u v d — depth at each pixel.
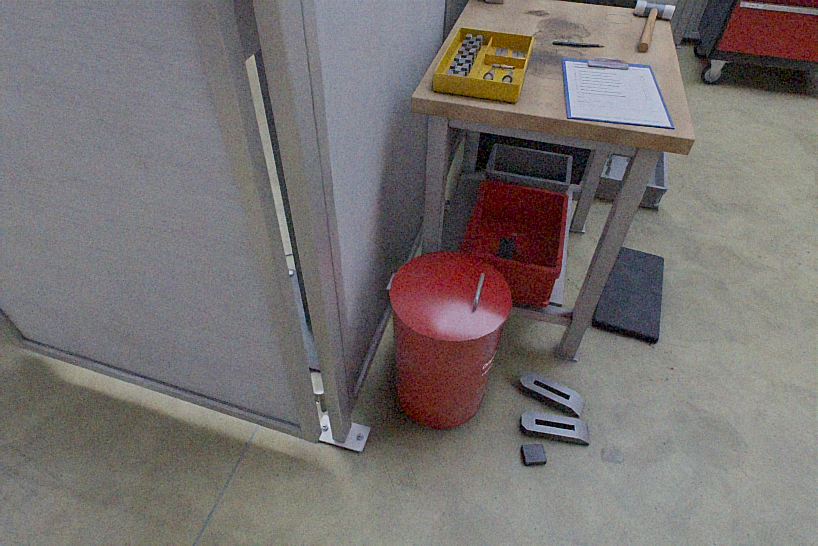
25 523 1.319
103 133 0.857
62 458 1.442
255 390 1.350
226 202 0.880
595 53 1.379
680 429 1.542
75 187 0.985
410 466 1.445
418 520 1.343
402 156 1.511
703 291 1.948
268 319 1.093
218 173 0.837
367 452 1.472
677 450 1.494
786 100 3.079
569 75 1.269
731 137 2.760
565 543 1.311
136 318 1.280
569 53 1.376
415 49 1.402
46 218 1.093
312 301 1.052
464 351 1.238
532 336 1.780
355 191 1.150
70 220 1.069
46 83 0.819
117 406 1.559
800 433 1.540
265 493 1.384
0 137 0.951
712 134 2.778
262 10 0.655
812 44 2.888
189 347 1.298
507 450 1.484
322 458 1.456
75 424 1.515
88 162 0.921
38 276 1.289
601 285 1.459
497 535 1.321
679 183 2.447
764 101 3.065
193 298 1.129
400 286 1.302
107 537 1.299
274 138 1.261
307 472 1.427
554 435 1.492
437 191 1.391
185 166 0.850
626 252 2.043
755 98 3.090
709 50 3.088
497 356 1.717
